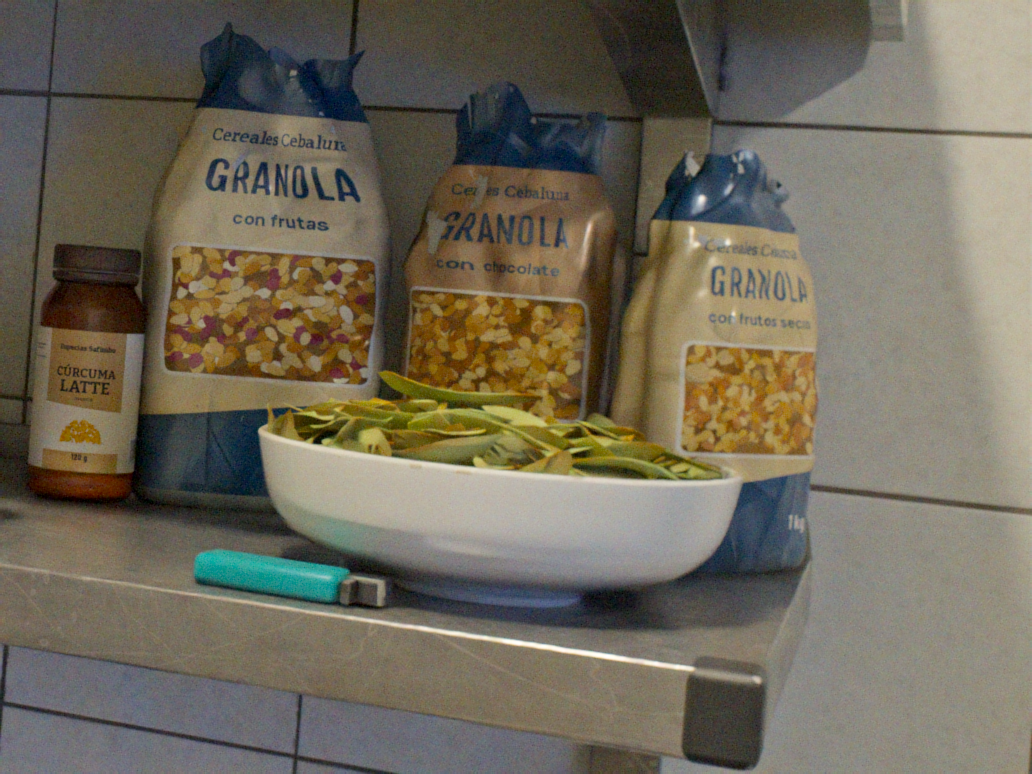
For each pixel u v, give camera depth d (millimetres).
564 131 1044
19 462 1231
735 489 814
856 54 1079
